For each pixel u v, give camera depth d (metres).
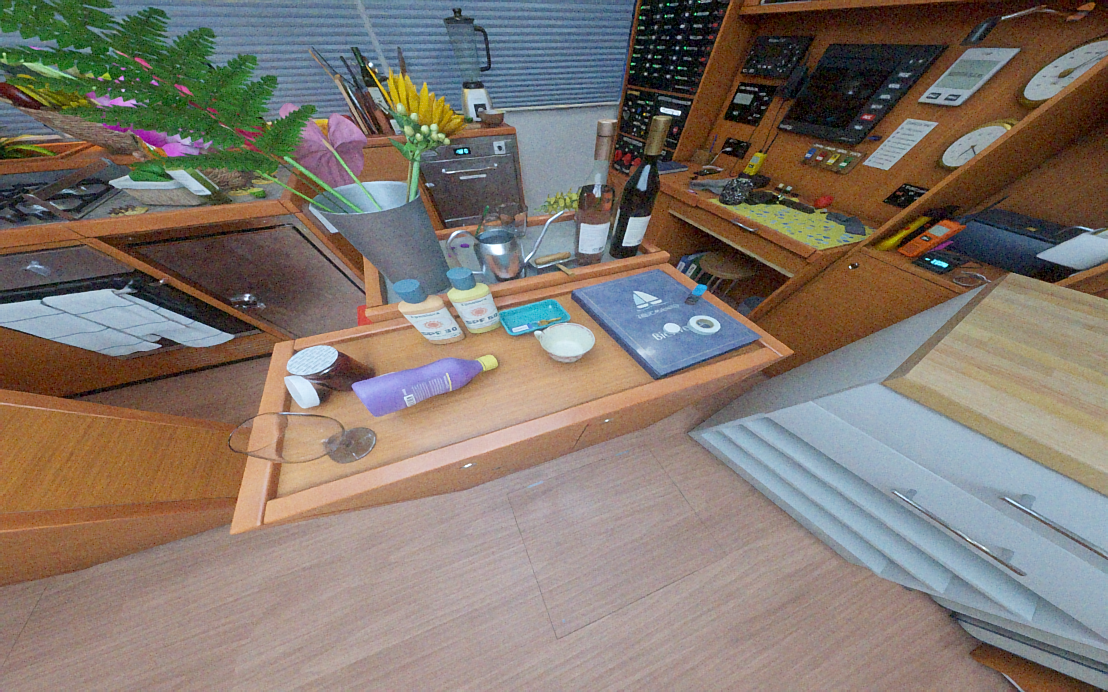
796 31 1.021
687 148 1.499
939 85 0.800
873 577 0.919
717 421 1.066
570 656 0.804
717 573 0.927
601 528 1.013
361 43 1.186
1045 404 0.397
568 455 1.190
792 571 0.930
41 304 0.898
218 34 1.058
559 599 0.885
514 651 0.810
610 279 0.605
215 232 0.926
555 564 0.944
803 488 0.855
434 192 1.469
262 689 0.764
